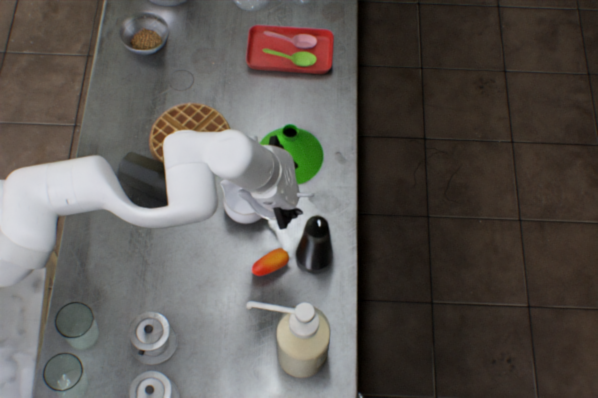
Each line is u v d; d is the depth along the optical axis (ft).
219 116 6.166
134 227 5.868
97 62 6.525
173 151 4.218
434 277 8.788
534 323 8.569
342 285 5.688
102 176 4.234
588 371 8.343
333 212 5.945
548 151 9.529
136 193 5.994
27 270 4.430
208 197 4.184
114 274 5.701
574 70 10.065
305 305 4.806
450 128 9.655
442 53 10.155
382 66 10.057
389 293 8.699
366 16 10.405
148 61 6.537
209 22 6.725
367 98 9.832
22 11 10.365
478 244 8.973
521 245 8.975
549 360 8.390
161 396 5.096
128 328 5.525
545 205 9.205
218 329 5.530
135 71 6.491
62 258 5.751
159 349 5.325
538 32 10.327
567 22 10.406
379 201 9.198
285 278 5.706
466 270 8.831
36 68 9.959
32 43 10.138
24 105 9.713
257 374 5.393
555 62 10.117
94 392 5.324
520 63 10.102
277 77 6.483
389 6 10.485
